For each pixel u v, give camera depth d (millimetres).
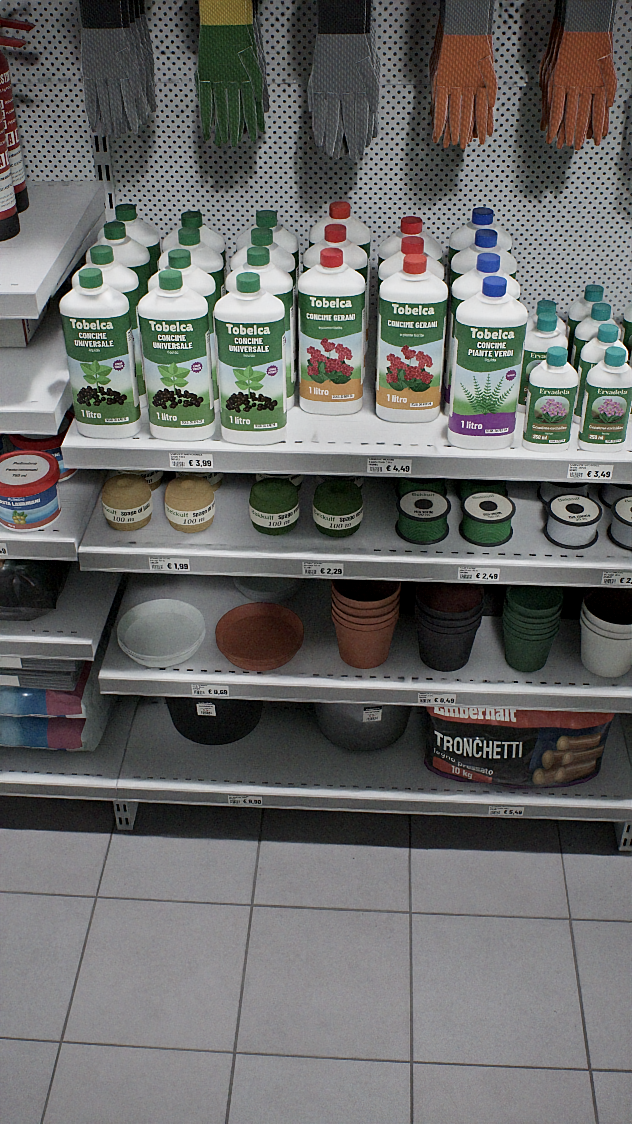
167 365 1654
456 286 1657
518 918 2120
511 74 1801
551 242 1965
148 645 2059
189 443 1729
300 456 1710
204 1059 1901
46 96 1899
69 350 1660
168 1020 1959
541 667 2020
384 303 1661
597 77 1539
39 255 1684
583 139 1605
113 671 2027
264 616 2122
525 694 1974
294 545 1855
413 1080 1868
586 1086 1855
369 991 2001
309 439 1736
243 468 1732
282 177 1926
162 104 1863
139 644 2061
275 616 2120
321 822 2307
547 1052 1904
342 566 1833
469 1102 1836
